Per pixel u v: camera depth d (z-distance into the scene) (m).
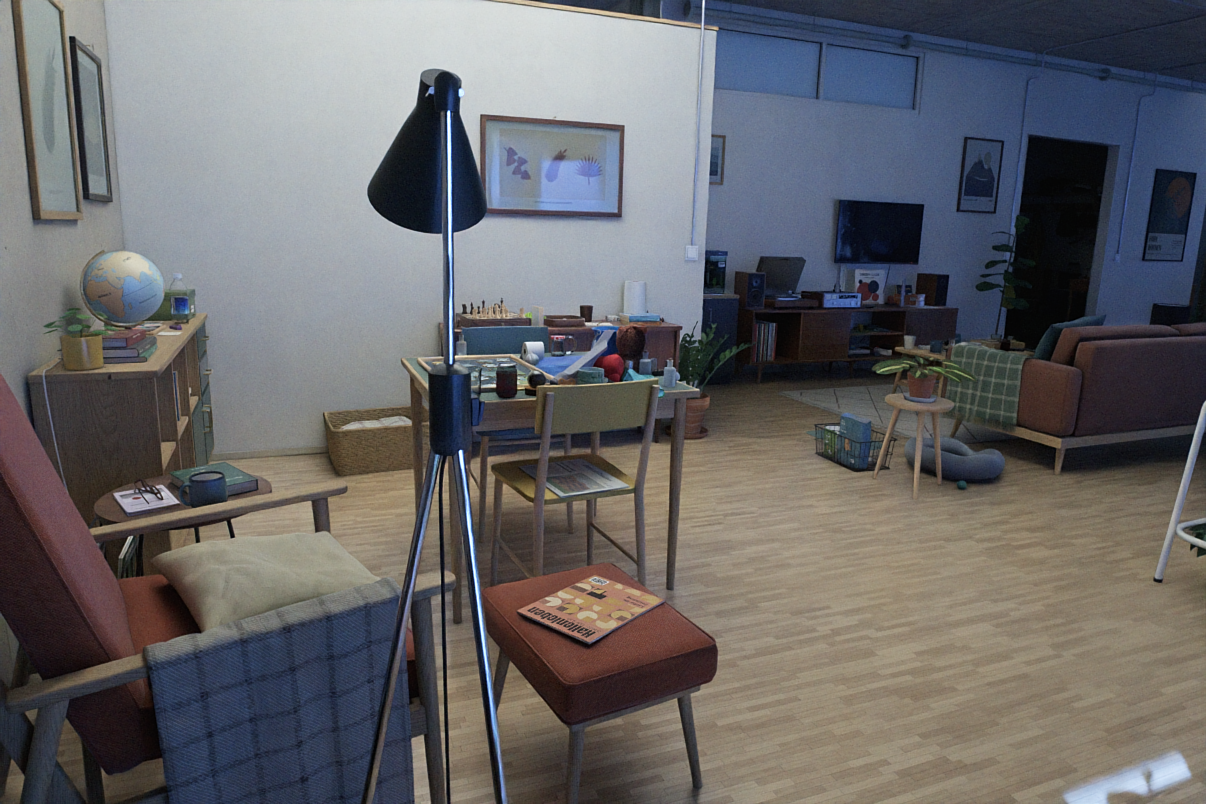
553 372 2.754
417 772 1.771
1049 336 4.255
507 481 2.432
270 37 3.747
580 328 4.225
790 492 3.789
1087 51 7.318
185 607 1.555
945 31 6.836
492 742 0.965
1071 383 4.011
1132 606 2.662
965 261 7.666
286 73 3.805
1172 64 7.665
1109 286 8.505
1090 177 10.017
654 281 4.759
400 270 4.199
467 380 0.936
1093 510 3.627
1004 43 7.166
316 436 4.215
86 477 2.329
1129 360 4.098
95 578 1.334
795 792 1.737
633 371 2.665
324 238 4.026
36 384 2.232
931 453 4.076
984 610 2.618
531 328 3.427
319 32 3.821
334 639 1.313
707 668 1.655
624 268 4.670
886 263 7.210
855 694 2.120
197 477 1.941
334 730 1.346
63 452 2.292
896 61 6.962
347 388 4.224
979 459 3.967
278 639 1.259
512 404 2.330
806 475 4.064
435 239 4.233
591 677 1.525
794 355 6.608
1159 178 8.443
